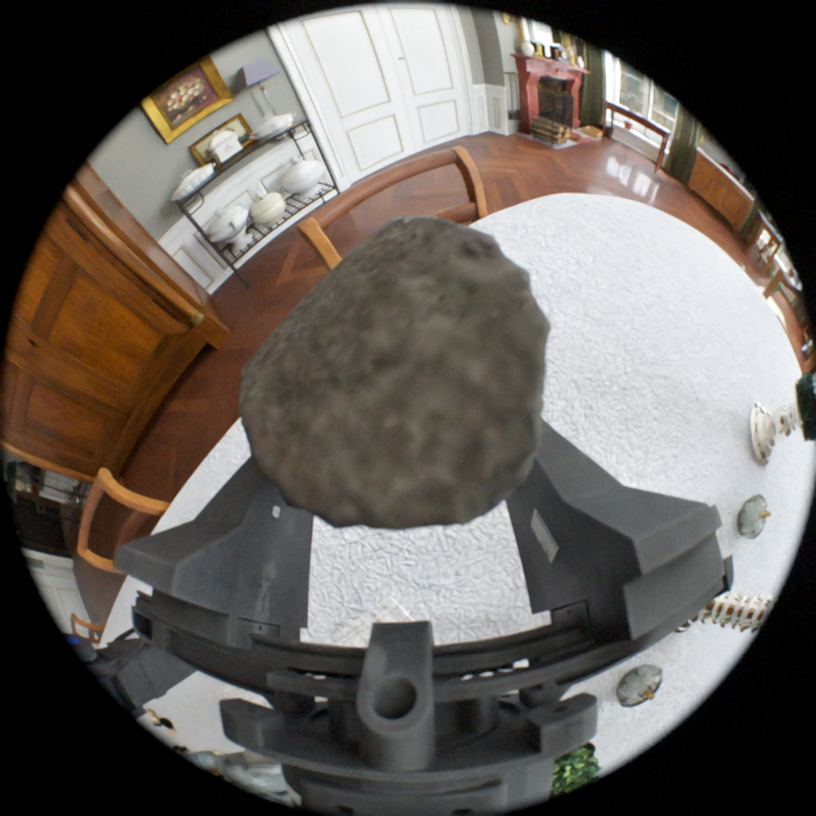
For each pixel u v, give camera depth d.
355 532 0.369
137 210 0.825
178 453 1.359
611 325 0.392
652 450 0.325
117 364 0.995
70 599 0.940
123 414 1.188
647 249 0.426
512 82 1.260
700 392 0.326
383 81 1.098
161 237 1.121
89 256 0.503
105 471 0.341
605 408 0.358
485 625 0.303
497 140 1.881
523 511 0.075
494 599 0.313
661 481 0.309
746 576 0.181
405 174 0.401
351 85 1.030
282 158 1.308
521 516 0.077
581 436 0.354
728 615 0.112
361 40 0.613
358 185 0.385
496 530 0.341
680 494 0.294
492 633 0.297
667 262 0.409
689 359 0.346
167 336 1.185
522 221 0.485
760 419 0.246
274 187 1.472
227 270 1.716
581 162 1.643
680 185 1.480
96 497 0.327
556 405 0.373
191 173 0.829
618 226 0.455
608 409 0.357
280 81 0.729
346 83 0.995
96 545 1.331
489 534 0.341
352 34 0.522
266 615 0.056
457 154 0.395
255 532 0.059
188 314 1.200
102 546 1.310
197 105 0.519
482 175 1.653
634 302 0.396
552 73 1.065
